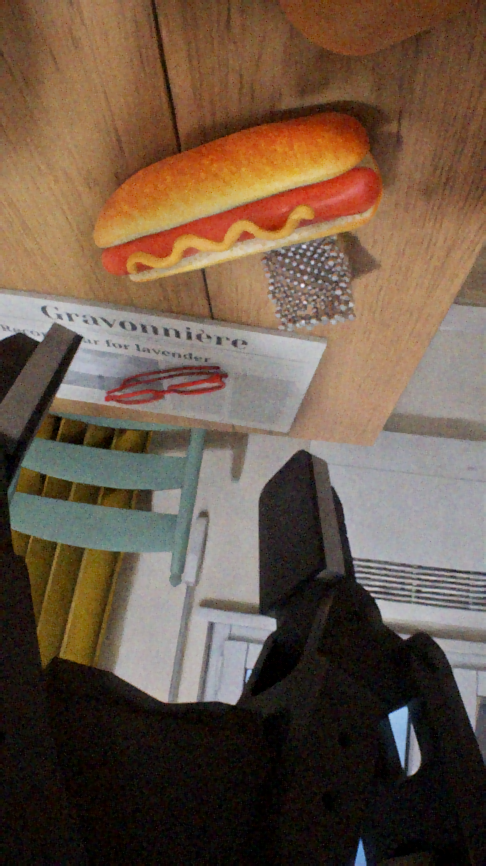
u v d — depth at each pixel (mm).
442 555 1139
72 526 942
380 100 203
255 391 479
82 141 242
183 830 53
